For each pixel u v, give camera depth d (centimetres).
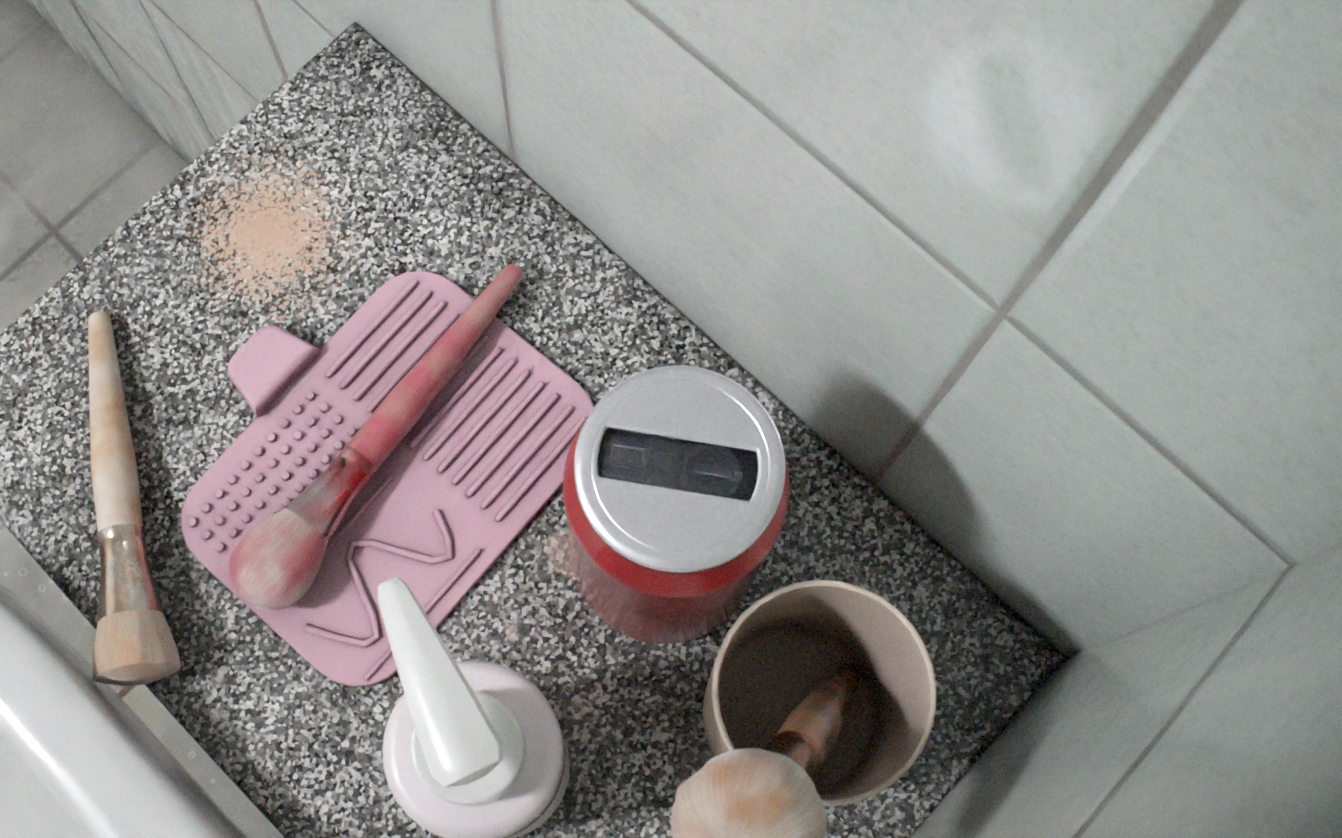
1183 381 35.3
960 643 56.8
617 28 45.6
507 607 57.4
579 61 49.9
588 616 57.3
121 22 117.6
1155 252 32.3
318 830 54.5
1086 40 28.8
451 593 57.2
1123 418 39.1
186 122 130.3
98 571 57.9
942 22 32.2
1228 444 35.8
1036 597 54.4
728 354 61.2
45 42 157.3
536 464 59.0
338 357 60.5
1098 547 46.6
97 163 152.2
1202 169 28.9
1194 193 29.6
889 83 35.8
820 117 39.8
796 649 56.5
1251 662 33.9
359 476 57.1
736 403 45.1
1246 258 29.8
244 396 59.3
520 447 59.2
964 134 34.9
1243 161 27.7
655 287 62.0
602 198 58.7
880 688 54.3
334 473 56.9
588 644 56.9
